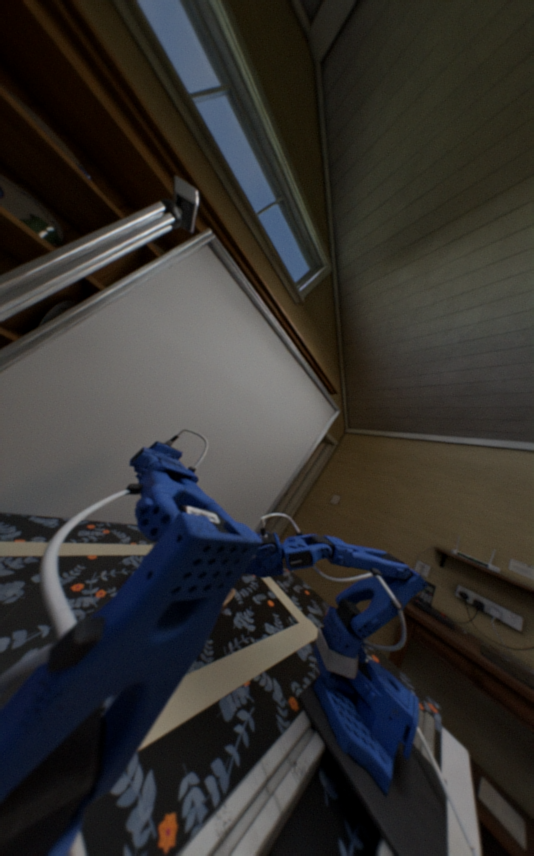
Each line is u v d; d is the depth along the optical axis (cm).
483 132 95.8
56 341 34.0
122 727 7.8
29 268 17.5
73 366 36.0
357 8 103.6
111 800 13.3
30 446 34.5
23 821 5.8
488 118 93.3
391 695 21.5
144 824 13.0
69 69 52.6
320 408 91.8
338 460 223.2
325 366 192.6
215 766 16.7
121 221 20.7
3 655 17.7
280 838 14.7
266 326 62.1
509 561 109.0
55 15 45.7
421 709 31.4
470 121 96.7
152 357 43.7
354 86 116.3
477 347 132.2
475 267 116.9
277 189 130.3
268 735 20.2
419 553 132.2
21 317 54.2
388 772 18.0
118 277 71.1
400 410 188.7
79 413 37.8
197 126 89.5
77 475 39.5
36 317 58.4
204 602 8.7
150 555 8.5
